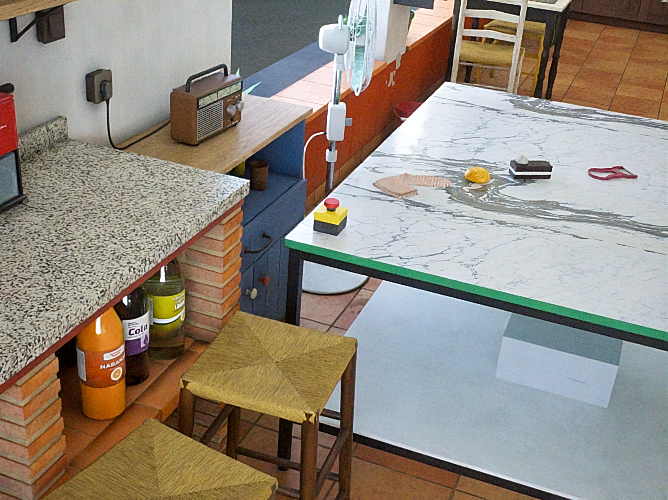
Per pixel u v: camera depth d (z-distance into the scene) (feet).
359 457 8.721
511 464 7.663
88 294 5.291
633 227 8.029
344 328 10.803
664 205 8.547
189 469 5.274
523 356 8.595
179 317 7.009
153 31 8.500
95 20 7.607
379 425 8.001
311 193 13.749
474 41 18.287
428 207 8.074
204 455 5.380
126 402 6.572
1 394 4.995
